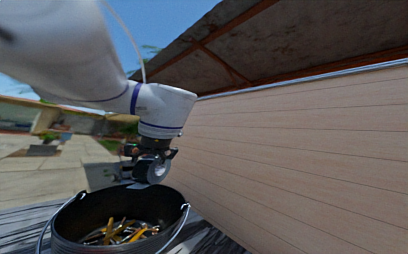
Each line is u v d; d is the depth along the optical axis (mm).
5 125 6881
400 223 270
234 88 1785
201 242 442
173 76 1505
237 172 536
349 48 860
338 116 381
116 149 5027
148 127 258
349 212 317
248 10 616
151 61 1196
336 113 385
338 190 339
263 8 594
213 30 776
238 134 584
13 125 7233
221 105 705
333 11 613
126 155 331
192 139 783
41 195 1429
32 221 440
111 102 187
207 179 625
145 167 350
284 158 440
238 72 1219
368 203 303
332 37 772
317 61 1023
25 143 4029
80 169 2381
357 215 308
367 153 325
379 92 341
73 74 93
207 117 752
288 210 394
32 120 7661
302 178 394
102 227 448
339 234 318
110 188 477
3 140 4058
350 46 842
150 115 243
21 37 59
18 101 5350
